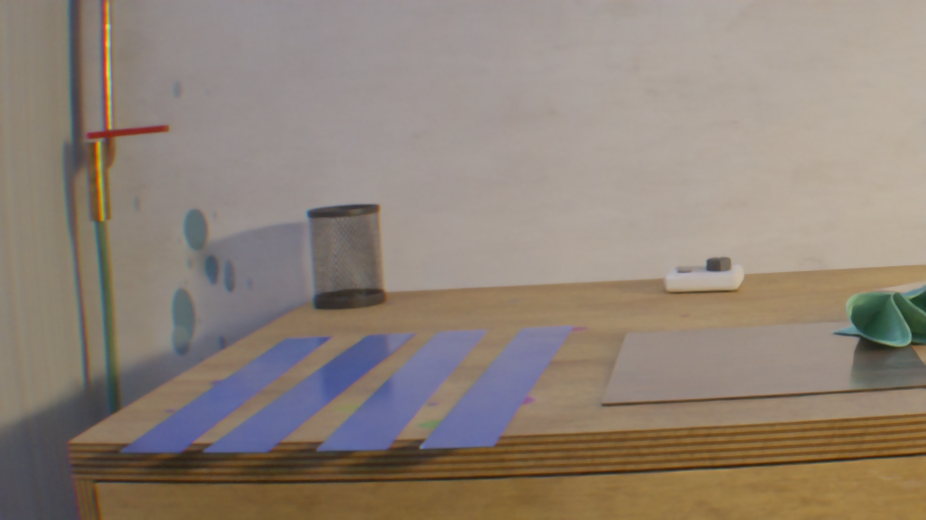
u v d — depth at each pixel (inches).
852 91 60.70
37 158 50.45
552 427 33.57
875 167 61.17
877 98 60.88
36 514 48.05
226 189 57.09
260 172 57.26
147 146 56.28
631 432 33.25
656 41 59.28
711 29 59.57
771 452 33.78
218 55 56.43
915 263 61.85
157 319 57.12
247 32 56.54
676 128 59.79
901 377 37.92
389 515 32.59
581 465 33.15
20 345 48.07
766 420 33.91
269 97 57.00
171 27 55.93
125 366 57.06
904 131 61.19
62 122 53.14
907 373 38.41
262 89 56.91
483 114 58.52
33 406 48.88
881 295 43.11
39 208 50.59
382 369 40.98
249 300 57.73
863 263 61.53
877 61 60.72
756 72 60.03
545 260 59.54
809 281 57.12
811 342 43.41
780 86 60.24
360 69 57.51
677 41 59.41
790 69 60.22
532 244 59.39
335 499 32.35
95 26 55.28
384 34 57.52
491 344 44.92
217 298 57.49
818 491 34.04
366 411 35.15
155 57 55.94
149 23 55.73
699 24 59.47
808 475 33.97
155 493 31.61
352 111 57.64
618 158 59.56
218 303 57.52
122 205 56.34
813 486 34.01
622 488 33.35
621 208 59.79
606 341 45.02
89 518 31.37
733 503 33.78
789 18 59.99
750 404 35.65
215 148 56.83
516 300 54.41
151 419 33.98
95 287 56.48
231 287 57.51
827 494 34.08
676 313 50.21
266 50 56.76
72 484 52.11
